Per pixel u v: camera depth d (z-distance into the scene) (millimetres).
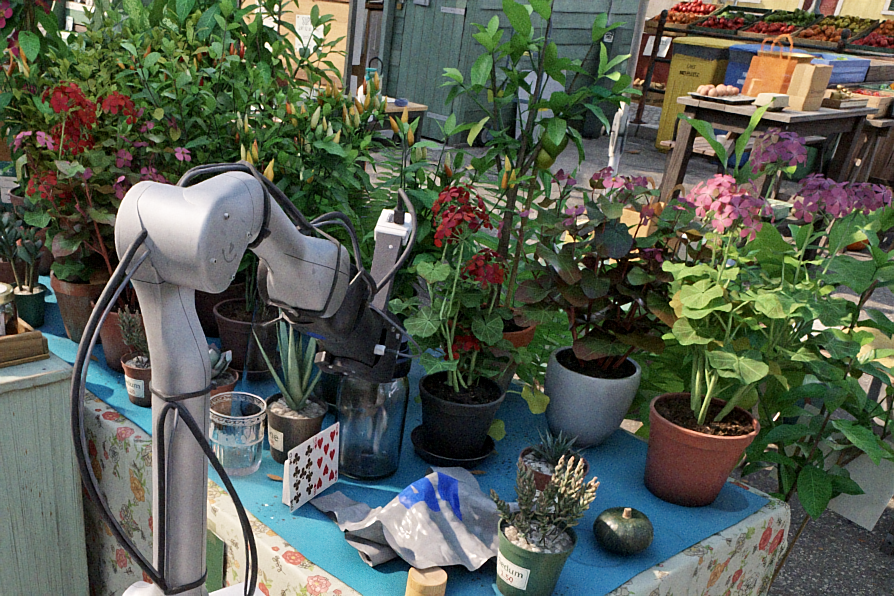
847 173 7173
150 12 1956
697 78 7835
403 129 1271
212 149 1434
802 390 1420
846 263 1362
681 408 1267
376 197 1590
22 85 1754
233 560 1189
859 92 5195
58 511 1382
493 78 1320
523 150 1335
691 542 1192
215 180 633
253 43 1784
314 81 1519
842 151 4898
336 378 1412
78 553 1444
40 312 1670
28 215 1444
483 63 1321
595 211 1323
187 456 702
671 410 1257
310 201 1505
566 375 1336
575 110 8600
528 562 1013
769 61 4621
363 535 1087
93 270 1477
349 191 1669
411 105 4449
